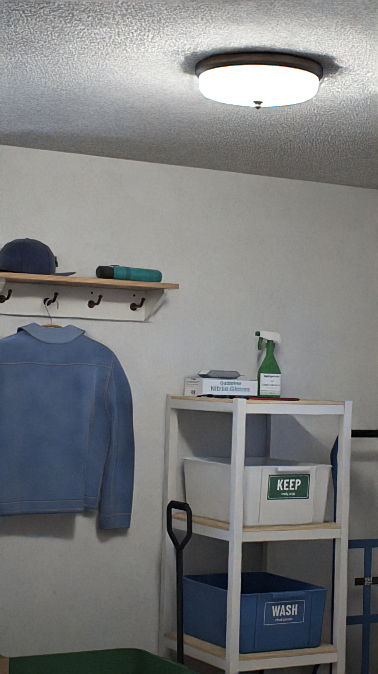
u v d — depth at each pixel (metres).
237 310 4.992
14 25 2.955
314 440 5.156
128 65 3.306
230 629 4.381
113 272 4.567
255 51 3.124
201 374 4.817
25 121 4.096
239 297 4.997
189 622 4.734
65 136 4.337
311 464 4.733
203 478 4.678
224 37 3.003
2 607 4.519
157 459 4.818
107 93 3.647
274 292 5.074
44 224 4.613
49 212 4.622
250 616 4.457
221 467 4.573
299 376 5.125
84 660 4.603
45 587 4.598
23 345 4.466
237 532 4.393
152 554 4.803
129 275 4.596
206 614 4.628
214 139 4.308
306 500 4.579
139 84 3.520
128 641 4.752
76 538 4.657
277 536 4.471
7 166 4.548
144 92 3.619
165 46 3.103
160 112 3.890
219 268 4.956
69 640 4.639
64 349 4.537
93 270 4.702
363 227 5.284
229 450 4.967
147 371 4.803
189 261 4.893
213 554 4.928
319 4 2.715
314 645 4.593
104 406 4.627
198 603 4.674
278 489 4.517
